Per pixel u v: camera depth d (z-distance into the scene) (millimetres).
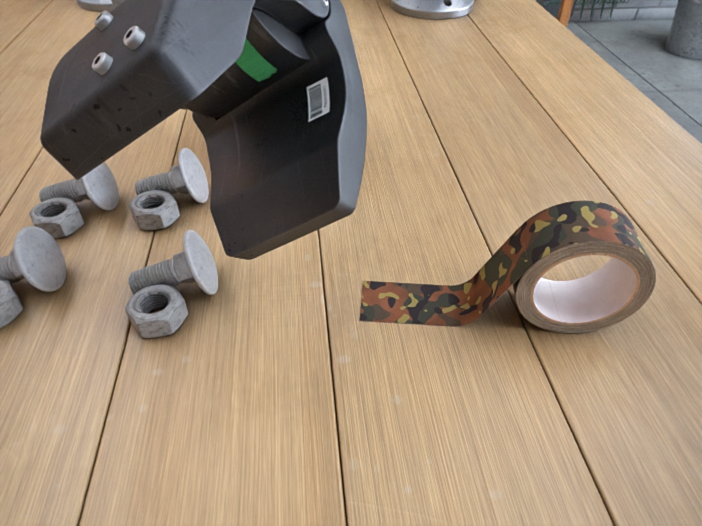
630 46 2666
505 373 262
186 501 215
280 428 239
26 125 445
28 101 477
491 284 278
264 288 305
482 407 248
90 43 171
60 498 216
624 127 448
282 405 248
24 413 244
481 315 291
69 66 174
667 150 421
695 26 2454
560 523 210
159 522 209
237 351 271
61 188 346
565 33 613
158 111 150
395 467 226
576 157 412
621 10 2920
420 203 367
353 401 250
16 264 289
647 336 280
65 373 261
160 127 444
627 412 247
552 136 436
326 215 202
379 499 216
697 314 292
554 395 254
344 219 353
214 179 245
